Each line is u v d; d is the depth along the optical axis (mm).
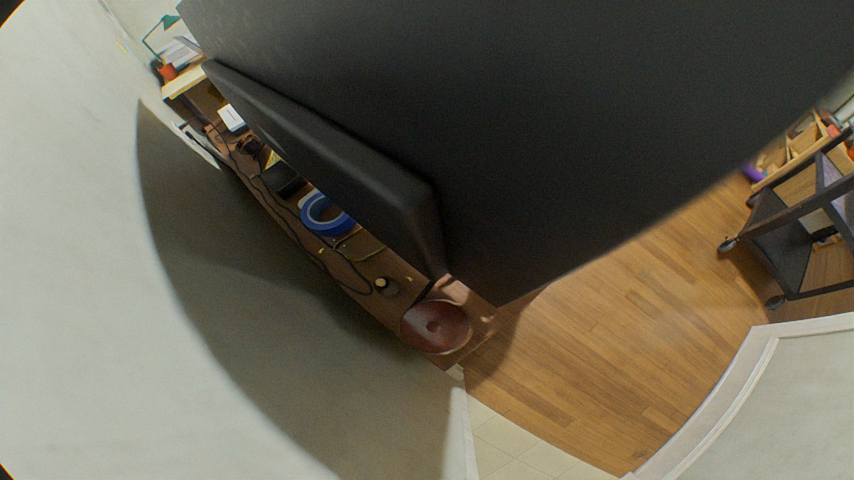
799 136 892
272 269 438
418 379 484
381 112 144
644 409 825
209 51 312
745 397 630
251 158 675
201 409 90
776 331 749
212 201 437
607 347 948
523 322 999
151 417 58
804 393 381
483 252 244
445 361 479
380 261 559
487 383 906
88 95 128
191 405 87
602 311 1009
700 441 604
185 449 57
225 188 623
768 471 231
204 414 88
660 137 55
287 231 588
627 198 82
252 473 72
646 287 1043
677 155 56
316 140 198
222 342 164
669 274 1064
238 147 702
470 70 77
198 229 291
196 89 997
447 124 115
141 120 307
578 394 876
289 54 142
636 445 753
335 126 206
